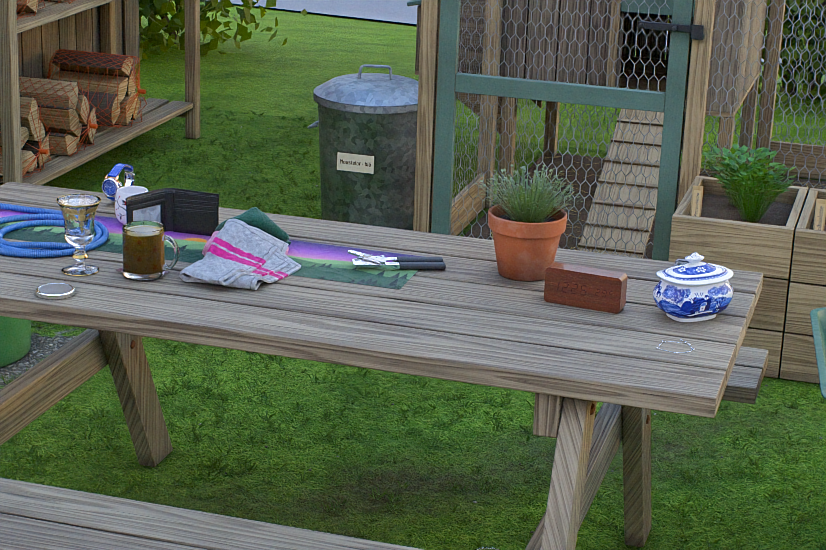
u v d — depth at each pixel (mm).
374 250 3640
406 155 6015
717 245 5034
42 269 3452
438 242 3708
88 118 6670
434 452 4525
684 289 3256
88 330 4108
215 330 3180
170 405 4758
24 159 6236
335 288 3405
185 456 4449
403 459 4477
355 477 4366
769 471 4487
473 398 4879
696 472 4439
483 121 6524
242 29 9760
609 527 4154
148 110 7306
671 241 5070
